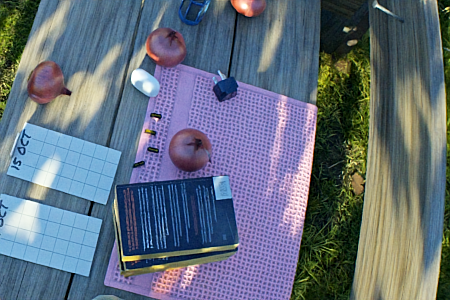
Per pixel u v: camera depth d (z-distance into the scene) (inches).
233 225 32.39
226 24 40.83
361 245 20.49
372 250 19.38
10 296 35.14
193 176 37.24
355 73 74.60
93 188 37.03
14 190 37.17
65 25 40.78
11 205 36.75
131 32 40.59
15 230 36.26
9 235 36.17
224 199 32.97
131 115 38.66
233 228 32.32
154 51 38.18
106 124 38.48
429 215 15.67
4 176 37.46
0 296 35.14
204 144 35.54
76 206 36.82
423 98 17.60
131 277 35.32
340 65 75.79
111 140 38.15
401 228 17.46
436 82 17.12
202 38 40.45
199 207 32.97
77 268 35.50
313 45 40.38
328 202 69.98
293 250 35.51
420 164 17.04
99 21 40.87
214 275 35.25
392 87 20.56
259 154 37.66
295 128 38.21
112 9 41.18
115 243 35.98
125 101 38.97
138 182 37.16
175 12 41.11
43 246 35.94
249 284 35.01
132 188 33.58
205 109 38.67
